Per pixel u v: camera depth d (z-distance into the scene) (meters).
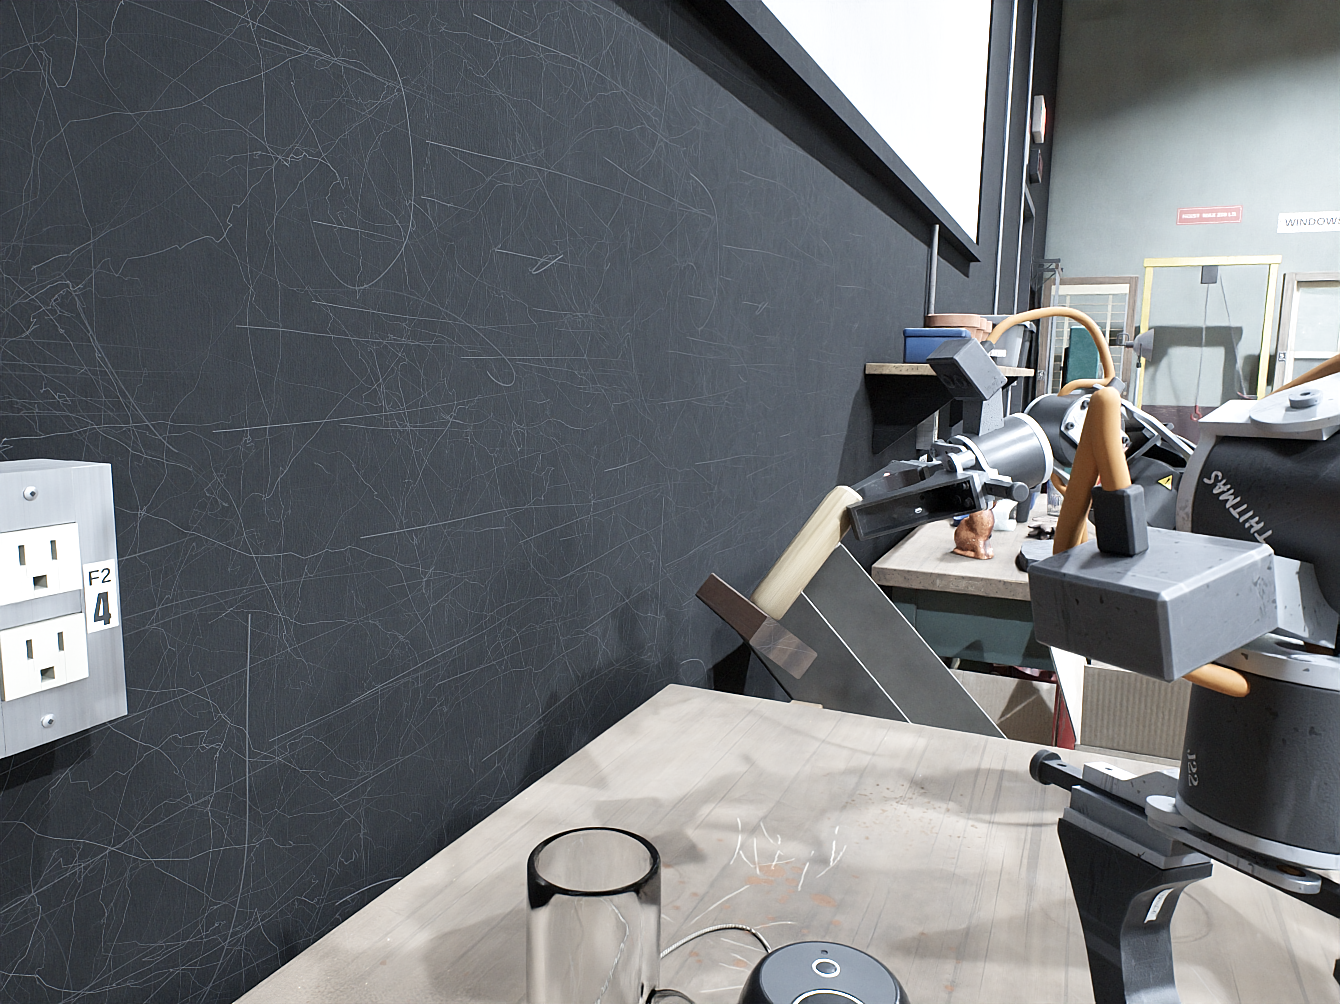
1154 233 7.374
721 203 1.158
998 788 0.806
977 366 0.665
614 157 0.899
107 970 0.476
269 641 0.556
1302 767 0.256
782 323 1.418
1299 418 0.258
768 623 0.620
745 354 1.278
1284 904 0.635
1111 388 0.238
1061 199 7.613
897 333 2.244
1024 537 2.341
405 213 0.637
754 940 0.585
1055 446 0.693
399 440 0.648
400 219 0.633
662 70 0.981
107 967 0.475
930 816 0.753
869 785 0.807
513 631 0.798
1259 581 0.231
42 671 0.394
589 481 0.901
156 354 0.475
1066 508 0.255
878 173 1.896
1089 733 1.378
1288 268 7.044
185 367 0.491
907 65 1.975
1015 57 4.338
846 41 1.520
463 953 0.567
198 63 0.485
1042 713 1.835
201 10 0.484
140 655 0.480
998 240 4.140
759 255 1.300
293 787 0.582
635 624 1.020
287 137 0.541
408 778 0.684
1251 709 0.264
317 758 0.599
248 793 0.550
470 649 0.743
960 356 0.661
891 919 0.610
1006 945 0.584
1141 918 0.317
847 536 1.919
